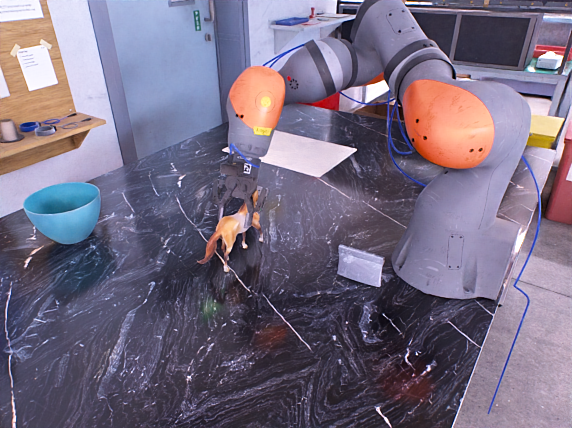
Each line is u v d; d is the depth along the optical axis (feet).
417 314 3.077
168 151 5.674
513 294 7.025
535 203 4.409
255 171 3.397
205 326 2.998
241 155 3.194
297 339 2.888
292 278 3.430
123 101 6.879
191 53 8.589
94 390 2.571
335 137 6.047
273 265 3.575
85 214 3.678
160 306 3.173
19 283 3.416
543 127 8.418
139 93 7.846
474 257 3.131
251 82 3.214
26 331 2.981
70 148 6.326
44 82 5.767
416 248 3.277
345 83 3.606
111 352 2.813
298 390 2.553
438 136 2.690
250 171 3.366
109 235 3.985
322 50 3.434
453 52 9.964
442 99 2.728
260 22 9.084
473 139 2.650
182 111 8.820
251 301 3.208
